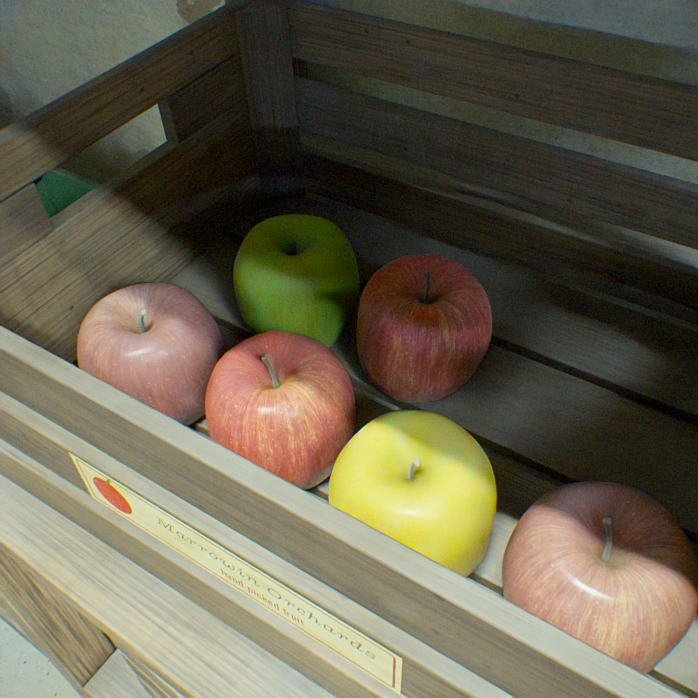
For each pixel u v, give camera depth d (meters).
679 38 0.464
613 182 0.409
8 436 0.321
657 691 0.165
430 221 0.502
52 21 0.830
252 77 0.481
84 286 0.426
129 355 0.358
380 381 0.397
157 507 0.265
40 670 0.818
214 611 0.317
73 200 0.848
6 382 0.271
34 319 0.403
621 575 0.269
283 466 0.341
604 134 0.394
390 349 0.377
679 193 0.392
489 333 0.389
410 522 0.290
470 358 0.383
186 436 0.221
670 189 0.393
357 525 0.197
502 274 0.483
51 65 0.887
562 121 0.402
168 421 0.225
